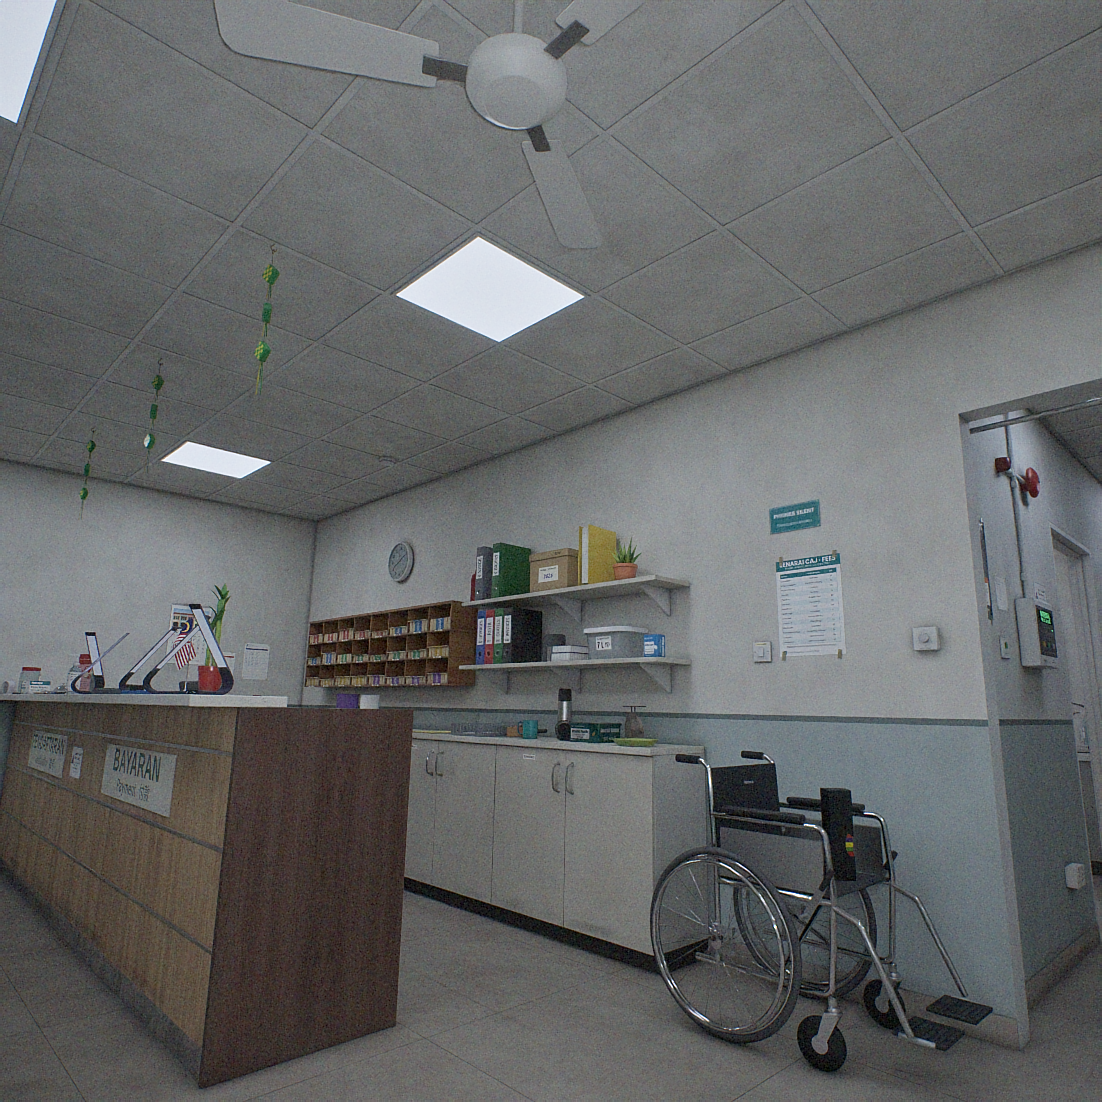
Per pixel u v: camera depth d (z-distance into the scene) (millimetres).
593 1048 2352
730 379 3632
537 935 3504
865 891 2702
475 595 4421
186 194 2420
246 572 6222
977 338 2823
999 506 3347
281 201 2446
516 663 4040
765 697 3233
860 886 2464
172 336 3366
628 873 3140
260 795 2281
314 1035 2299
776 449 3384
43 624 5181
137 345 3458
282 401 4072
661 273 2813
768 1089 2117
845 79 1936
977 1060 2317
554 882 3437
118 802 3030
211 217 2528
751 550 3397
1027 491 3672
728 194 2375
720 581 3493
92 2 1756
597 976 2984
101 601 5448
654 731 3636
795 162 2232
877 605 2942
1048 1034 2515
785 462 3340
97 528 5493
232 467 5214
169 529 5842
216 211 2502
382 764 2585
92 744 3458
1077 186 2307
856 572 3024
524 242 2640
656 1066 2241
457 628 4670
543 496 4510
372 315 3154
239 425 4438
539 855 3533
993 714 2651
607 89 1980
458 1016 2577
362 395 3975
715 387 3691
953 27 1784
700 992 2834
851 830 2578
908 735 2783
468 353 3480
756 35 1814
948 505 2806
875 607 2946
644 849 3100
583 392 3888
